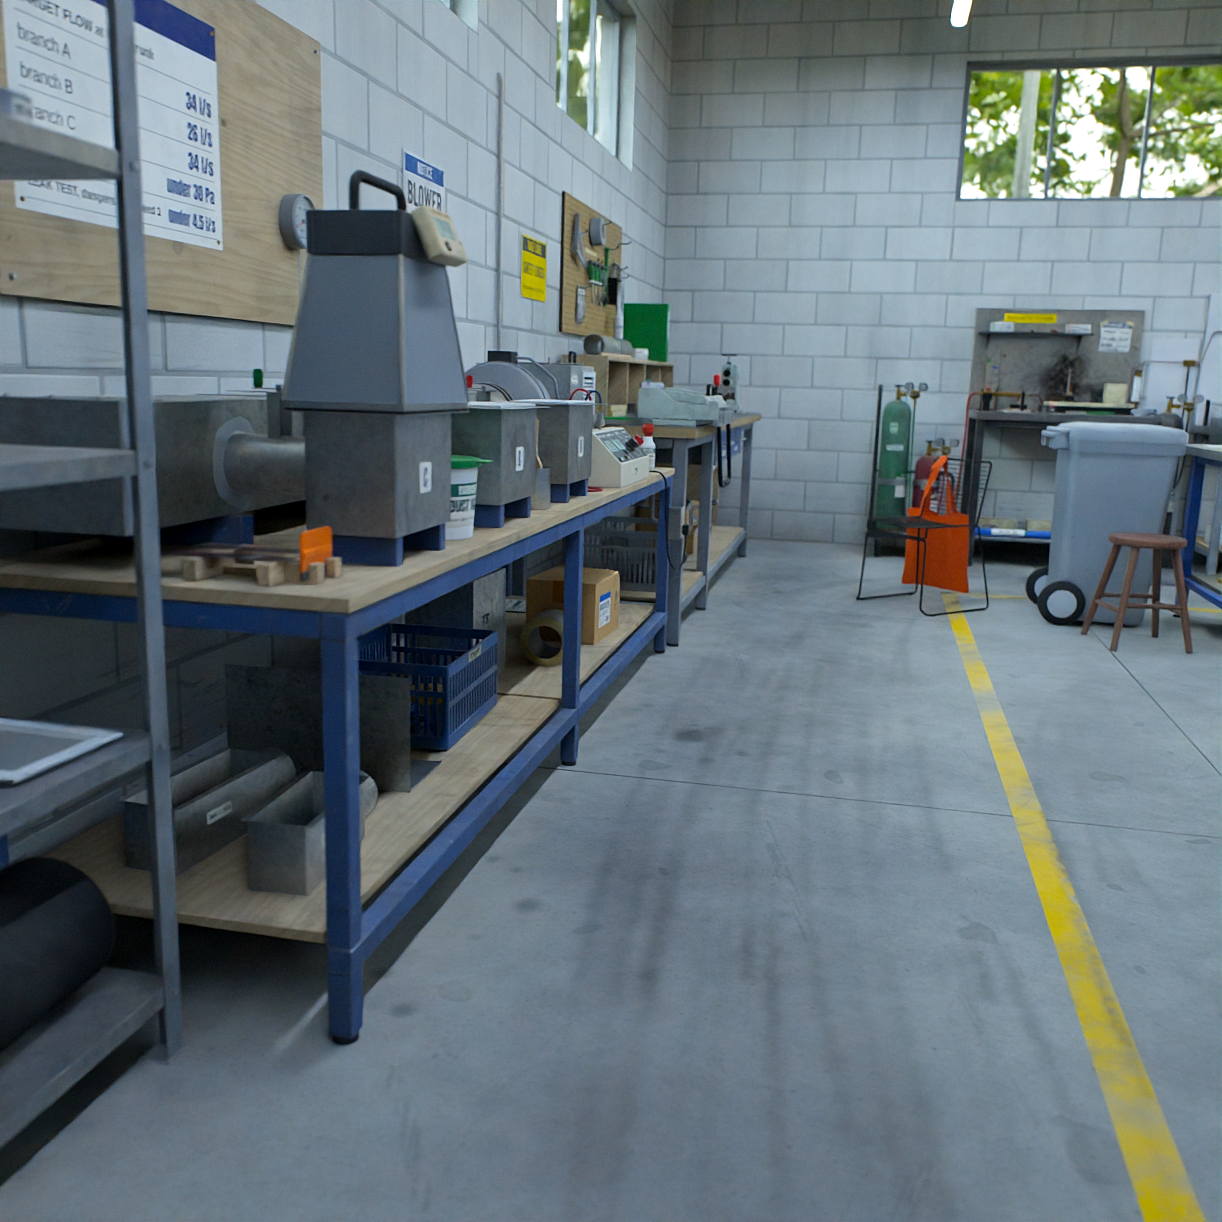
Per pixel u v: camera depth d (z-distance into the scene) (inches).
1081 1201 58.23
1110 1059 70.74
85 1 78.63
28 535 78.07
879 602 219.47
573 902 89.83
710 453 201.16
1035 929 87.60
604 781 117.12
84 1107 63.28
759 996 76.83
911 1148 61.91
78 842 81.05
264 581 66.88
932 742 133.31
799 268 289.78
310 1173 58.60
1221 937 87.20
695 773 120.32
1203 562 281.69
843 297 288.74
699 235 293.66
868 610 211.26
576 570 117.23
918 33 273.93
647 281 277.78
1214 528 255.34
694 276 295.79
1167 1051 71.80
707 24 283.96
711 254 293.88
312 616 64.95
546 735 110.97
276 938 82.74
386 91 127.90
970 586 240.47
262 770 84.77
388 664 102.16
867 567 261.82
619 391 220.09
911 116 277.62
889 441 279.90
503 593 129.90
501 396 137.80
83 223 80.06
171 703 95.95
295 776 89.33
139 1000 65.33
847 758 126.65
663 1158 60.52
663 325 248.16
